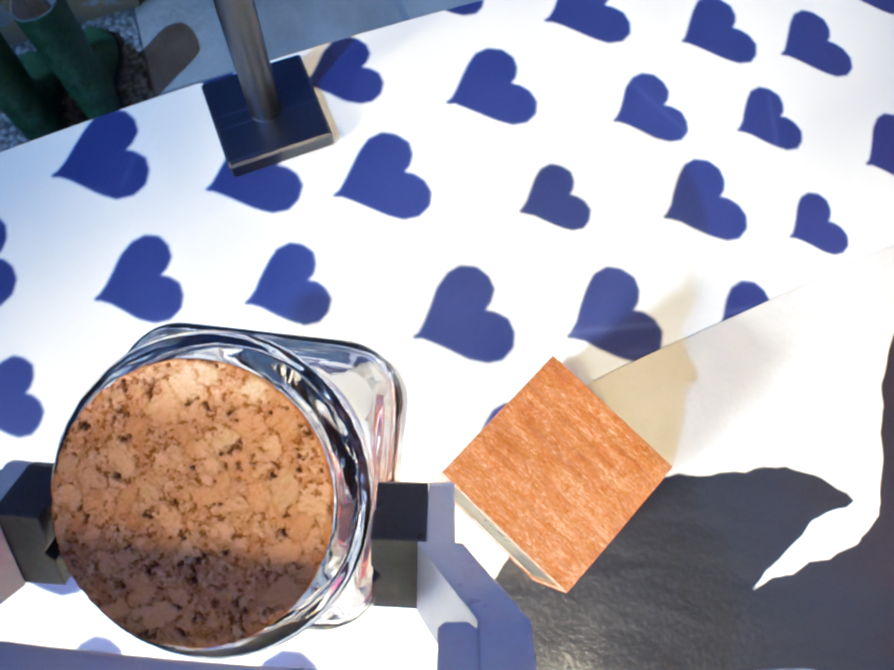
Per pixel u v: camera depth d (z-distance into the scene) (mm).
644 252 372
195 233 354
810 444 347
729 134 401
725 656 312
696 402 348
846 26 438
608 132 393
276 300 347
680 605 318
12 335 330
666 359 354
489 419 338
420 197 371
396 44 400
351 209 365
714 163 394
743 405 350
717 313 365
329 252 357
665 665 309
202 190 362
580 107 397
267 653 298
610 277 366
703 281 370
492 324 353
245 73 323
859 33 437
